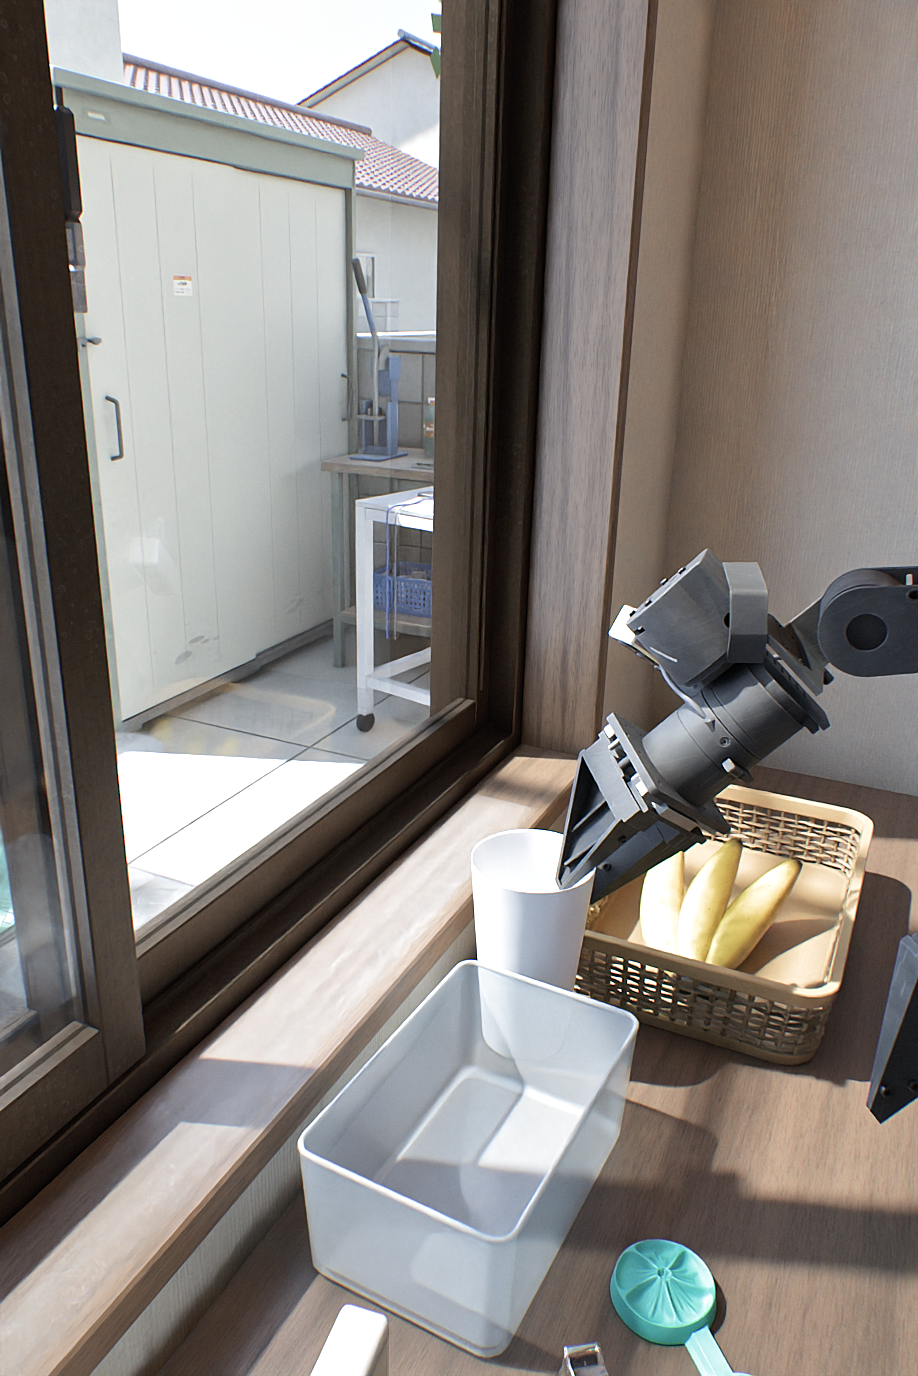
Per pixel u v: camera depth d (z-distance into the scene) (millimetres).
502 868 771
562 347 973
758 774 1230
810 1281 589
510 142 919
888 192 1064
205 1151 576
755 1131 695
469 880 853
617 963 784
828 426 1156
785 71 1070
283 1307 565
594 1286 582
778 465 1191
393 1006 725
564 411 991
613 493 996
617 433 977
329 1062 649
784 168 1097
